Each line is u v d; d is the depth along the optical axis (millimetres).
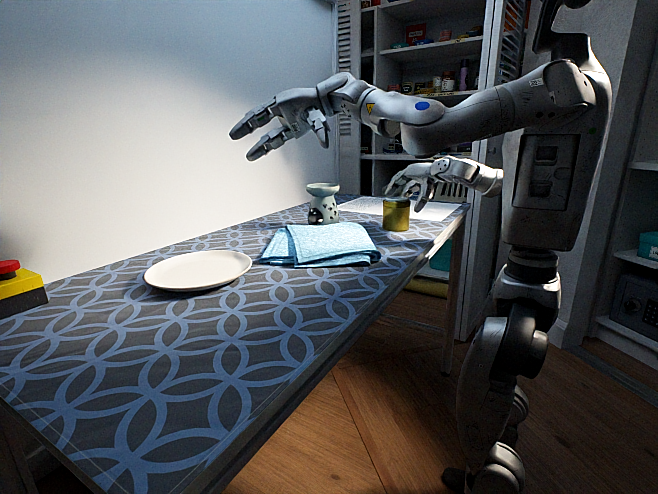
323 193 977
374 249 757
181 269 720
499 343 617
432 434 1258
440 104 497
